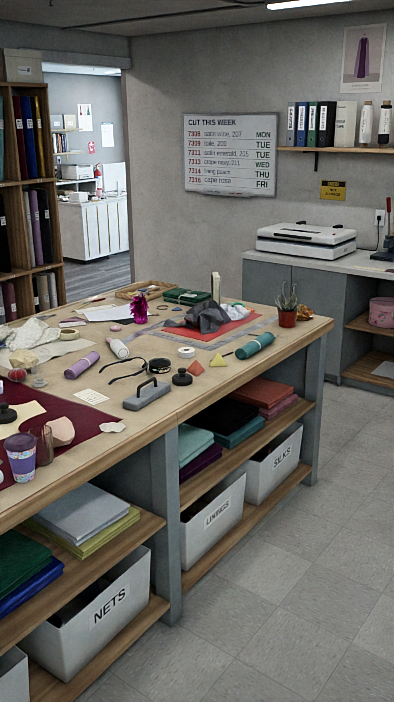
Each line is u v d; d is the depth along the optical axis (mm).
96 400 2072
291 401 2939
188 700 2013
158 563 2227
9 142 4223
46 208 4576
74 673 1951
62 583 1837
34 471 1632
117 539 2025
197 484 2323
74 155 10060
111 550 1974
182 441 2412
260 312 2983
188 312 2843
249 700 2011
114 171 8149
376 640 2236
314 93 4435
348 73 4247
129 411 1996
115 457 1781
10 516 1500
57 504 2094
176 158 5335
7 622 1697
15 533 1922
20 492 1571
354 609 2377
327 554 2675
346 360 4330
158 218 5656
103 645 2055
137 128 5494
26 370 2325
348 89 4279
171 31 4959
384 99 4158
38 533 2056
